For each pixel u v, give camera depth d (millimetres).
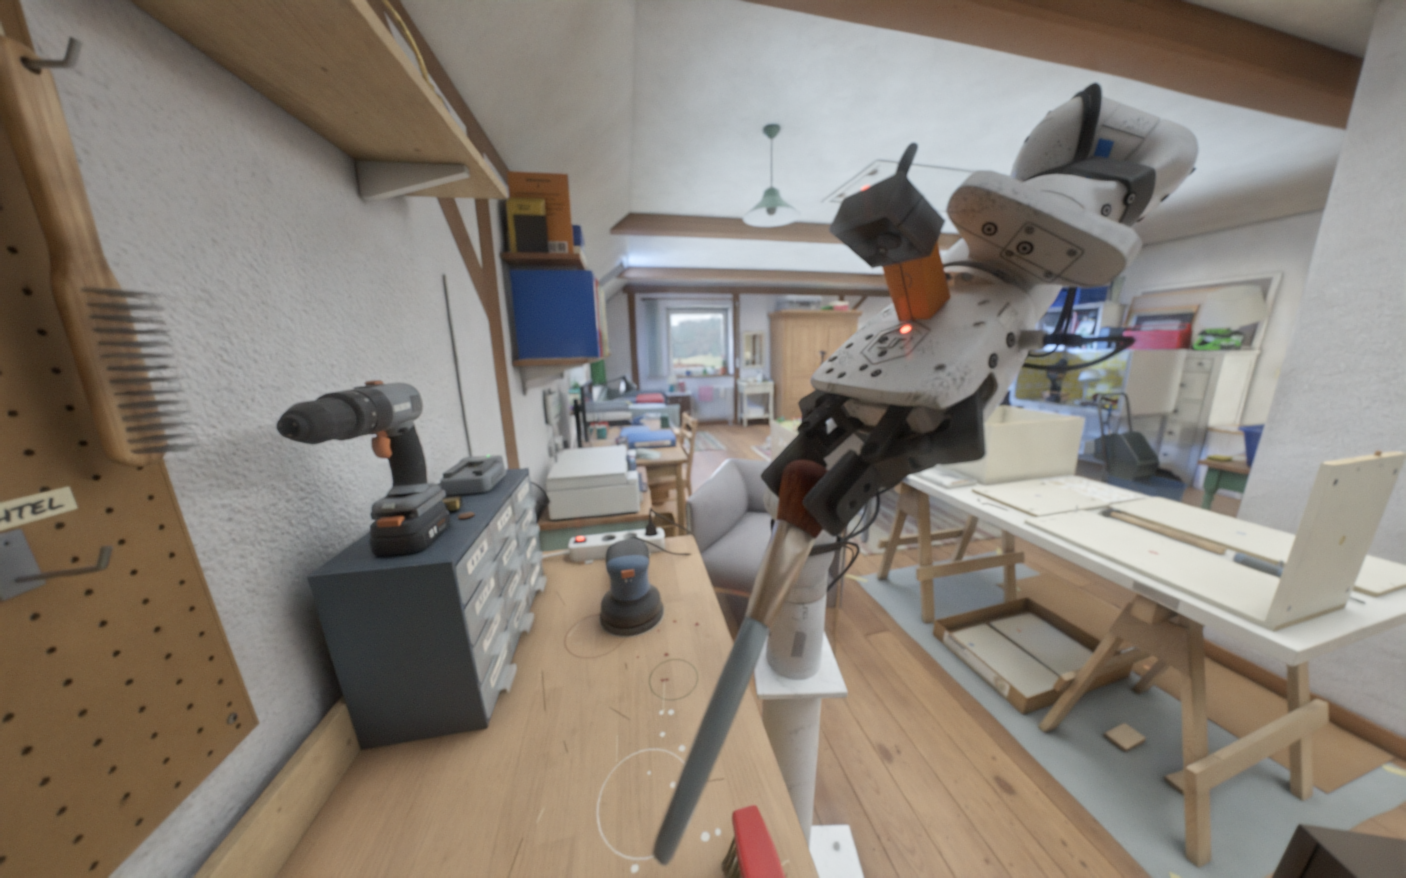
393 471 466
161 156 318
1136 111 238
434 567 434
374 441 427
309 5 310
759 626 179
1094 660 1119
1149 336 3684
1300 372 1290
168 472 312
